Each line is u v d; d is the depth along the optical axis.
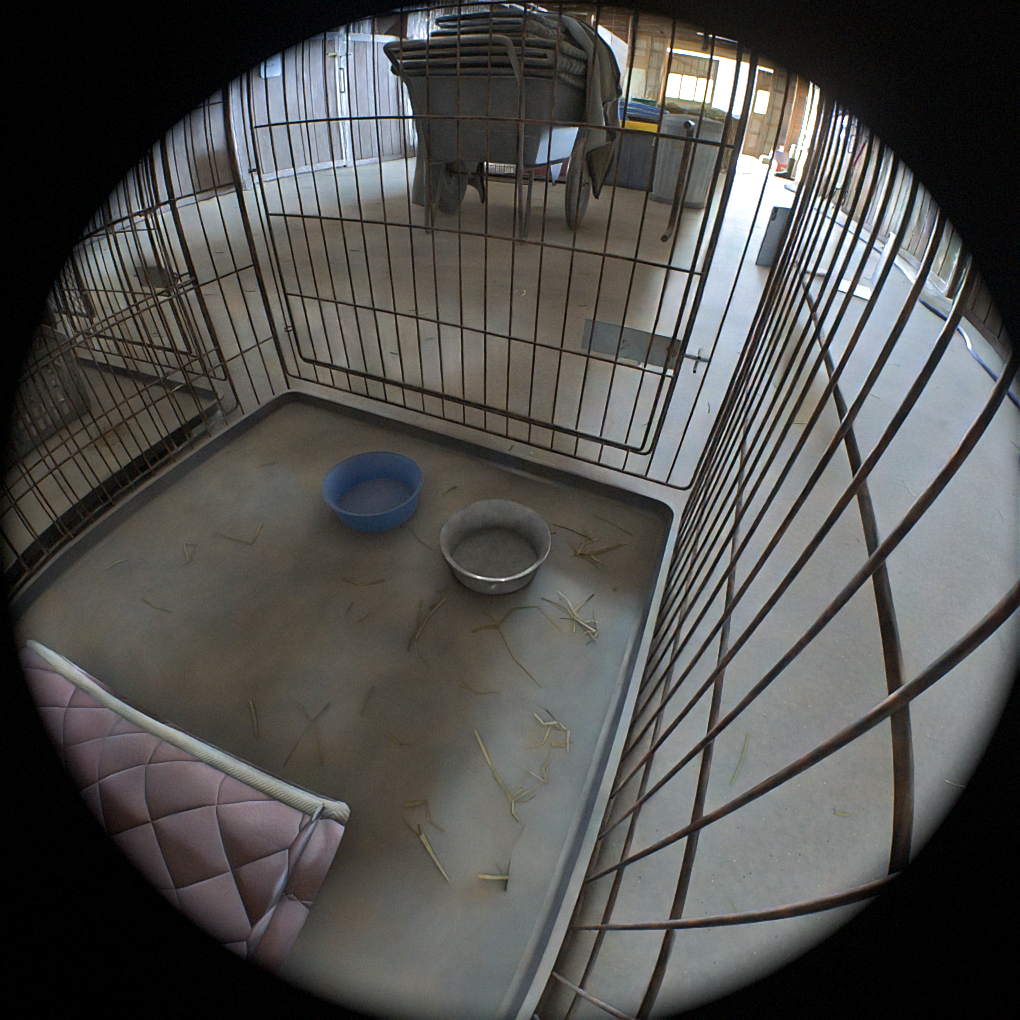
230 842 0.285
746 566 0.631
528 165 1.666
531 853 0.364
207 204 2.624
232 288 1.358
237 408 0.852
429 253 1.672
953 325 0.093
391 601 0.541
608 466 0.670
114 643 0.469
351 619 0.520
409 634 0.510
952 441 0.935
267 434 0.768
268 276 1.444
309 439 0.763
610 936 0.331
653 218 2.510
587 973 0.219
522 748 0.429
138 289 1.388
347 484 0.668
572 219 1.989
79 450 0.523
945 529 0.712
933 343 1.434
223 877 0.269
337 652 0.489
